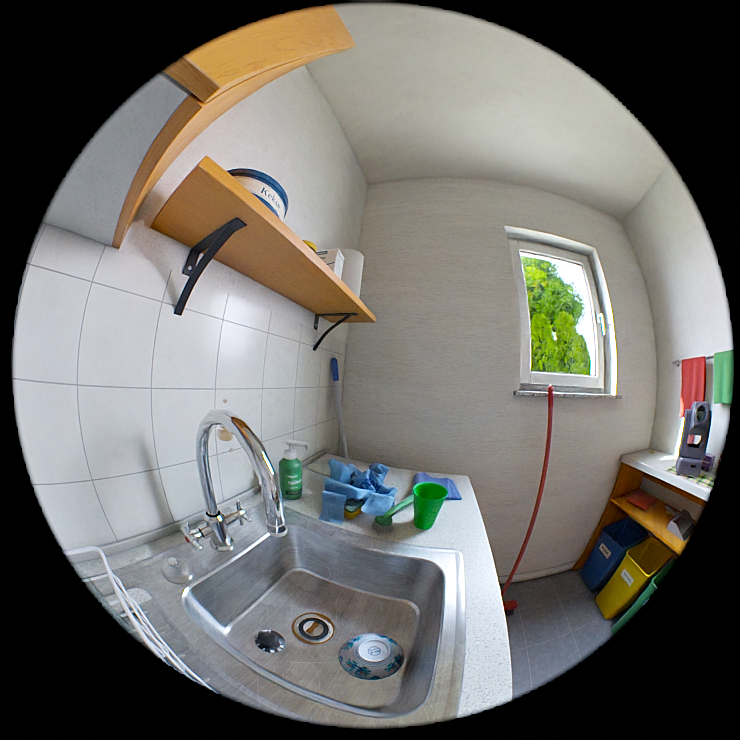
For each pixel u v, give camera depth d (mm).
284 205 275
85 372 85
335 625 179
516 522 692
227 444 380
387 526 371
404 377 934
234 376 408
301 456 677
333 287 486
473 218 878
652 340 442
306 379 702
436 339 904
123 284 138
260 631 113
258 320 468
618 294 571
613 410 570
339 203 788
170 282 228
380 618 208
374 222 1045
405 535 363
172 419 252
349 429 990
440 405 877
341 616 207
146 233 151
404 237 984
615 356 589
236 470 396
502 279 825
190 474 271
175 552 140
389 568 292
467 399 844
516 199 795
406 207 995
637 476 383
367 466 757
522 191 779
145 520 136
